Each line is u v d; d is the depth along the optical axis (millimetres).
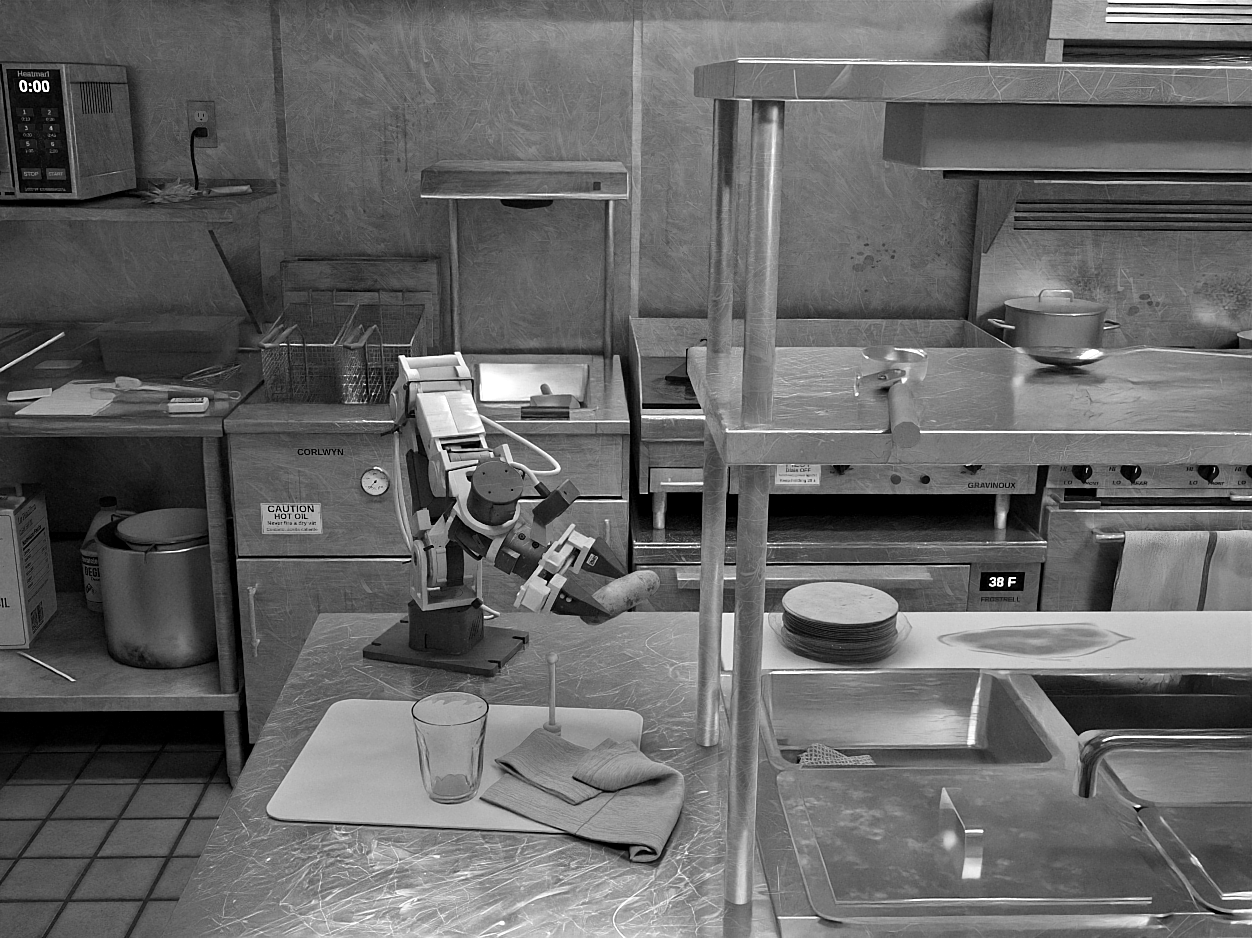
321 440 2892
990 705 1673
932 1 3427
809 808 1342
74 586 3771
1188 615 1881
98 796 3141
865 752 1681
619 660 1710
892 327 3535
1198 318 3563
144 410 2929
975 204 3571
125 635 3215
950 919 1175
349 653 1722
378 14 3388
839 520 3130
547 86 3450
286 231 3524
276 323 3224
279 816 1330
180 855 2905
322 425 2863
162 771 3258
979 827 1259
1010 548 2968
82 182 3058
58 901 2739
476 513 1472
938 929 1168
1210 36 3010
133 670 3219
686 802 1371
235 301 3571
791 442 1067
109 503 3539
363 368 3382
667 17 3414
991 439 1072
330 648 1737
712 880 1236
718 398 1169
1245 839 1295
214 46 3394
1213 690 1700
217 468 2957
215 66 3408
